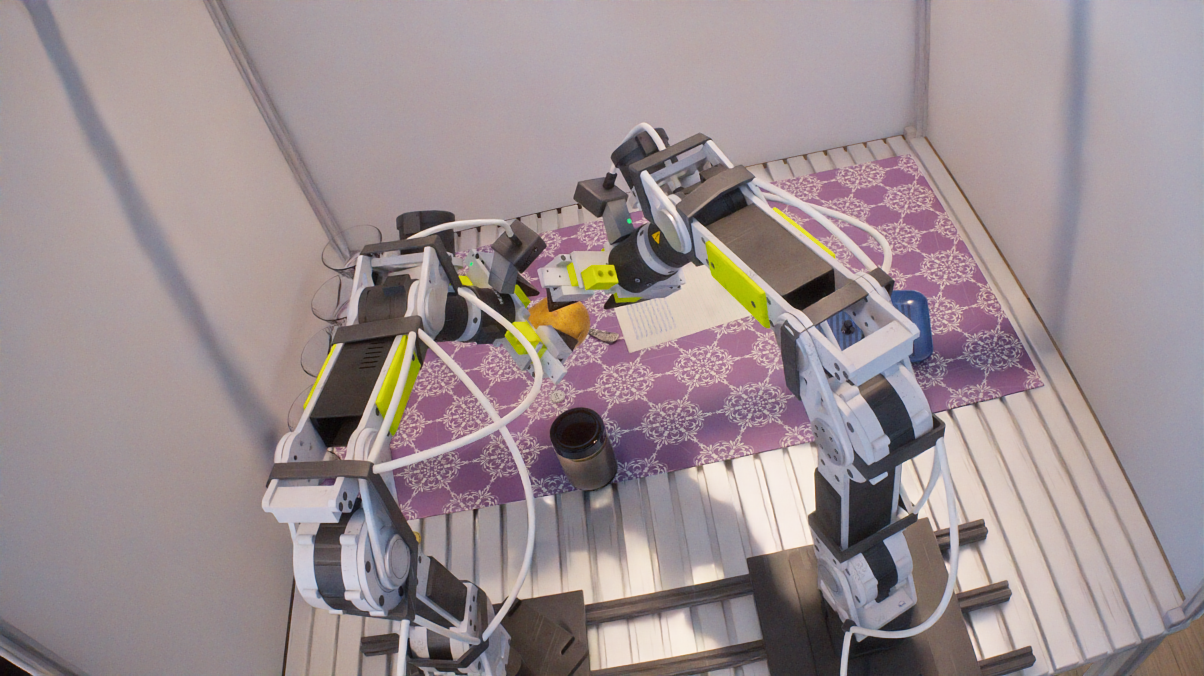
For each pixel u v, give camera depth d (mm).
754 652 898
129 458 823
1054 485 962
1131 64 756
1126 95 783
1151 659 1512
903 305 1210
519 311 916
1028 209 1111
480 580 1060
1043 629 845
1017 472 989
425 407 1284
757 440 1114
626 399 1211
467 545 1101
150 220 954
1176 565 830
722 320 1273
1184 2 633
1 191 692
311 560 613
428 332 759
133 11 973
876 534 727
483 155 1459
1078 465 971
